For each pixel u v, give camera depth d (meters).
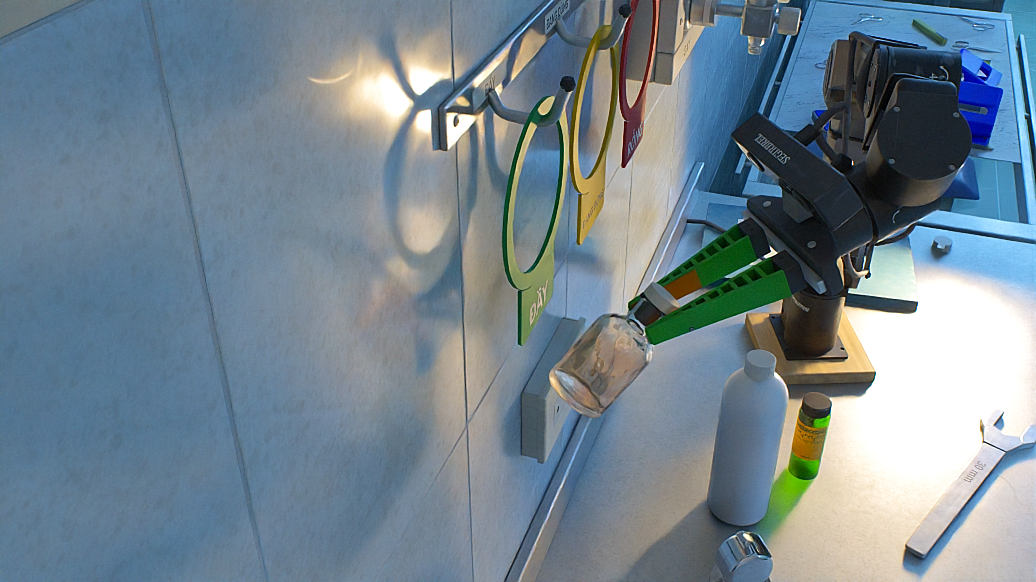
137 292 0.359
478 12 0.619
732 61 1.863
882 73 0.732
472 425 0.765
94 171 0.327
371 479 0.596
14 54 0.287
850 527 1.070
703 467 1.143
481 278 0.720
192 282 0.389
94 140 0.324
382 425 0.597
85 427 0.346
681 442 1.177
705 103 1.630
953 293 1.428
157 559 0.402
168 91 0.355
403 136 0.549
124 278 0.351
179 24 0.354
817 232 0.708
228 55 0.384
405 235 0.576
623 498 1.104
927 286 1.442
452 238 0.649
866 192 0.710
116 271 0.346
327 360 0.512
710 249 0.757
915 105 0.666
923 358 1.307
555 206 0.729
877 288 1.409
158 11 0.342
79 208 0.324
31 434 0.322
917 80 0.674
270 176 0.428
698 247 1.527
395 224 0.560
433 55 0.566
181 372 0.393
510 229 0.629
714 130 1.802
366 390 0.565
